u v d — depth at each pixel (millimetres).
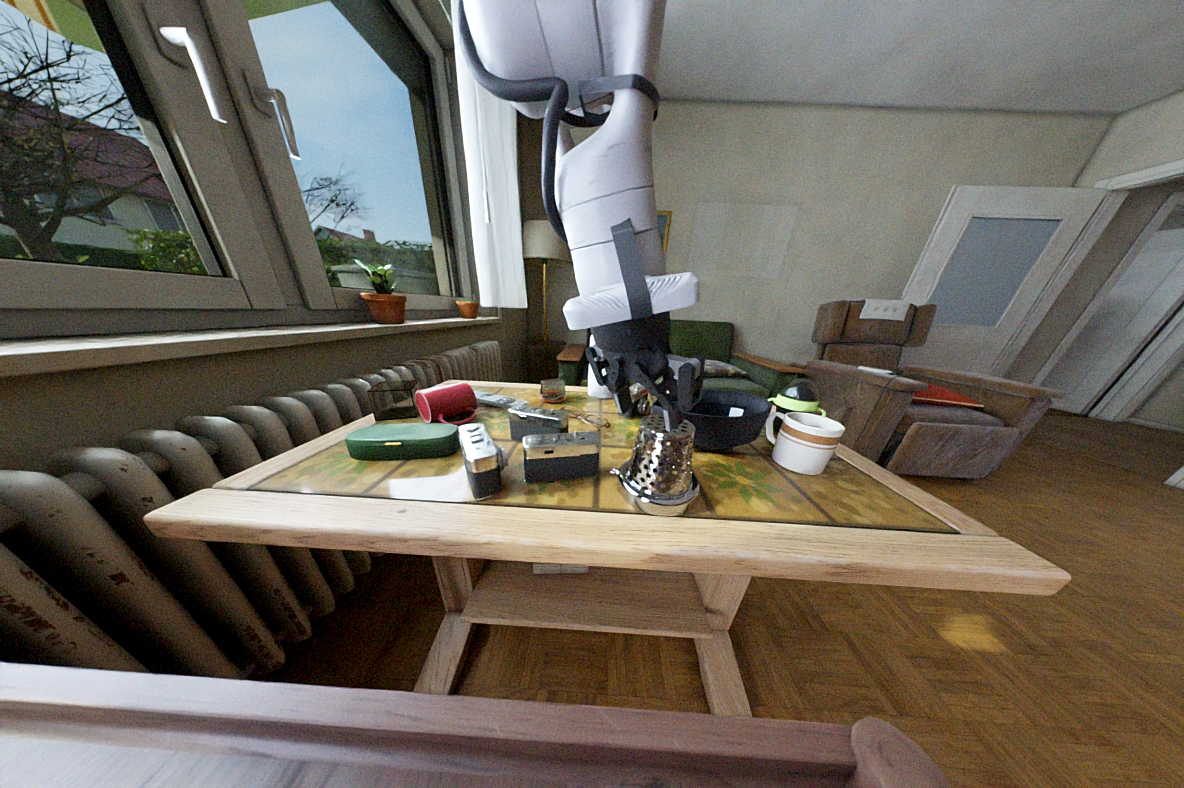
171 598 365
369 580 805
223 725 121
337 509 316
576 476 386
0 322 355
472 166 1014
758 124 1862
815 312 2325
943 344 2196
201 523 293
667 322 224
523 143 1950
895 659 677
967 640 725
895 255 2138
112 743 120
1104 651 716
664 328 222
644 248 181
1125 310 2570
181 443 367
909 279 2068
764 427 614
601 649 668
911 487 413
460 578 623
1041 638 739
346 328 680
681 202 2053
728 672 600
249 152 585
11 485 268
